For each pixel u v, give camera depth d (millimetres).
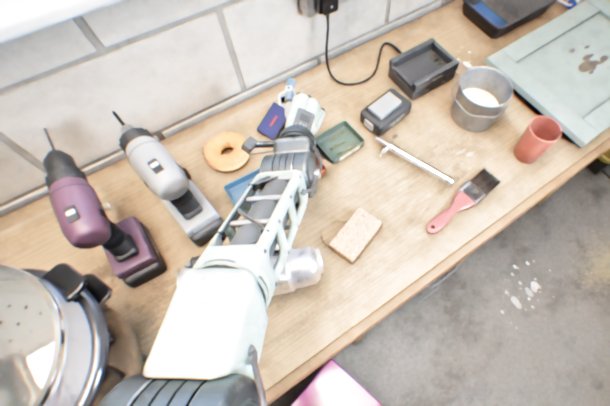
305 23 886
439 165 906
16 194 778
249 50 850
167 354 317
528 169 916
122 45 680
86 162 818
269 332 728
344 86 989
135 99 773
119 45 677
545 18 1145
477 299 1681
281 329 731
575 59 1022
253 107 944
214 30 761
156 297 742
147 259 704
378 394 1501
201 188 844
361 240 785
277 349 716
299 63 975
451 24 1110
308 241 808
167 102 825
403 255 807
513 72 978
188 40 744
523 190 891
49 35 600
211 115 931
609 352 1620
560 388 1549
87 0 556
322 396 921
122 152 857
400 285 780
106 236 591
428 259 807
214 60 815
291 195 510
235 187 845
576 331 1649
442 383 1531
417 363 1557
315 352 718
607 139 970
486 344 1604
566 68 1006
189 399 283
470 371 1556
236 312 339
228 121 922
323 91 978
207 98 883
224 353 316
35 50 604
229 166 838
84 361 485
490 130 958
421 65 985
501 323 1644
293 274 692
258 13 792
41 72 633
